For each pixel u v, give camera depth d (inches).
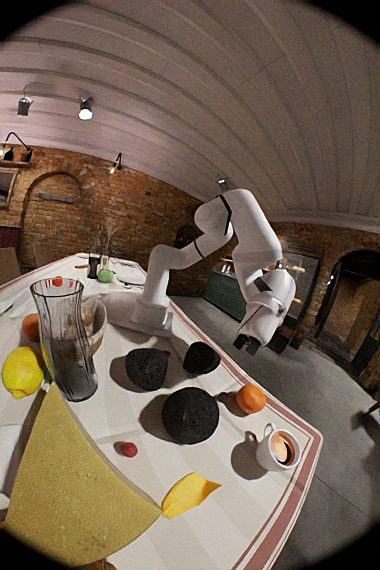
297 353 64.39
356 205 29.06
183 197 96.73
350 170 17.80
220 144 41.82
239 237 9.83
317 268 48.38
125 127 34.22
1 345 3.61
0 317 5.19
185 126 33.75
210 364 9.56
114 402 5.80
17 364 2.76
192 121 30.86
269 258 8.02
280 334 62.76
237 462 3.16
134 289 28.82
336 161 19.35
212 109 23.17
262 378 41.91
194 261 18.21
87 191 58.54
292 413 6.08
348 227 43.37
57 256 63.87
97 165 54.31
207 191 93.79
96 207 66.28
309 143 20.76
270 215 94.15
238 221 9.32
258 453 3.18
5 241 31.32
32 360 3.78
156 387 7.30
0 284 12.62
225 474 2.50
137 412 5.73
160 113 26.90
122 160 60.64
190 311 97.81
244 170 55.91
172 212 97.28
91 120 24.81
